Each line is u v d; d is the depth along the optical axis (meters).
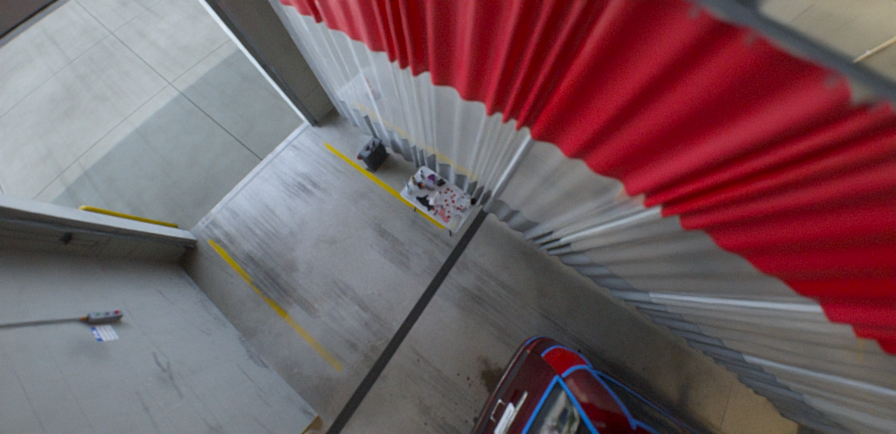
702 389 2.722
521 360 2.278
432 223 3.445
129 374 1.684
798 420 2.369
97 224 2.222
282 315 2.990
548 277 3.194
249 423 2.024
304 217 3.457
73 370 1.436
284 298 3.063
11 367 1.195
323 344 2.883
